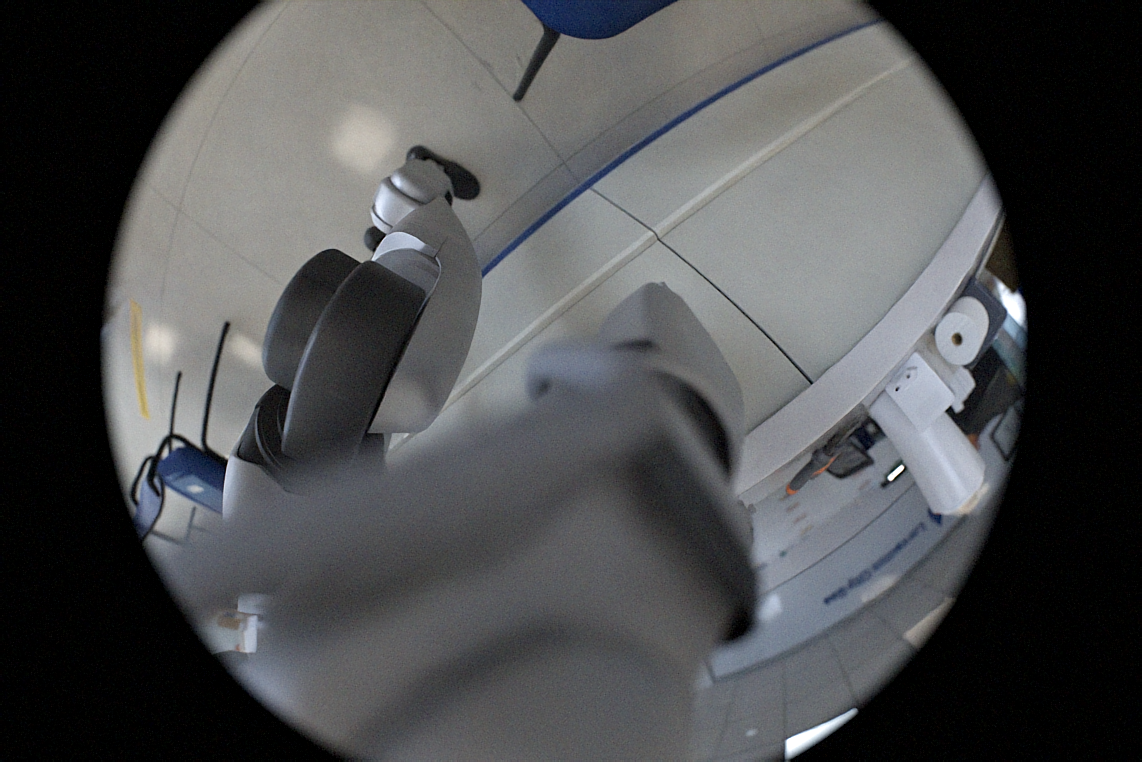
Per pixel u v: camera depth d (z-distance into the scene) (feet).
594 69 1.771
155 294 1.339
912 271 0.608
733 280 1.070
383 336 0.424
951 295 0.444
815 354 0.768
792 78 1.323
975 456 0.443
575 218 1.900
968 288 0.602
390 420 0.472
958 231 0.438
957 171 0.476
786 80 1.351
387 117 1.607
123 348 1.261
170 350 1.755
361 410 0.413
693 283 1.179
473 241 2.555
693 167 1.465
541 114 1.954
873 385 0.559
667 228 1.386
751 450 0.710
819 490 8.158
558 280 1.663
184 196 1.097
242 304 1.999
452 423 1.699
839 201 0.884
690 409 0.269
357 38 1.099
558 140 2.142
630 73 1.839
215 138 1.007
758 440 0.710
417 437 1.870
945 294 0.458
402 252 0.655
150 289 1.272
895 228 0.686
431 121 1.749
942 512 0.521
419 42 1.297
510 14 1.324
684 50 1.726
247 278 1.882
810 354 0.779
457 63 1.500
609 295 1.435
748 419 0.824
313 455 0.412
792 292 0.897
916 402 0.635
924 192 0.608
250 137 1.189
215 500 1.640
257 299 2.053
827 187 0.942
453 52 1.431
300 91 1.177
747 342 0.934
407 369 0.450
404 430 0.527
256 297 2.036
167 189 0.941
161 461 1.156
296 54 0.963
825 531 8.052
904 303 0.555
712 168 1.370
